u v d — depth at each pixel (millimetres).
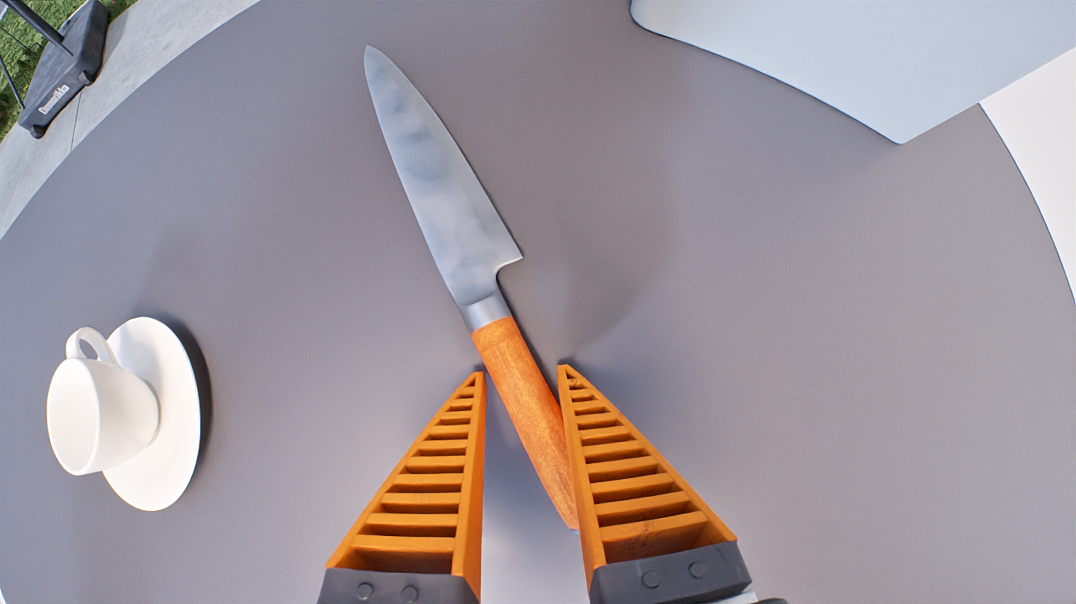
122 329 171
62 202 207
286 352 181
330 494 167
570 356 180
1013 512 148
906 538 154
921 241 191
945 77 132
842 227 192
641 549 95
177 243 194
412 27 222
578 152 200
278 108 211
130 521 159
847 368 176
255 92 216
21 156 1179
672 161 199
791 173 199
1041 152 176
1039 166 184
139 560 154
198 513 163
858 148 204
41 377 176
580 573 160
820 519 160
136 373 170
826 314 182
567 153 200
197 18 1260
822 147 203
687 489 98
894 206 196
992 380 170
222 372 179
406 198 196
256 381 178
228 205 198
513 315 184
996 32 85
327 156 202
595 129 203
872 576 151
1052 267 188
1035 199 202
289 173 201
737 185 197
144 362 171
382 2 230
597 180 197
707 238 191
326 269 189
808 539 158
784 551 158
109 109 1173
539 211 194
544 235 191
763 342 180
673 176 197
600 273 187
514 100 208
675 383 177
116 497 162
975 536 148
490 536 164
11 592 131
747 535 161
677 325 182
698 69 214
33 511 154
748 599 73
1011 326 178
